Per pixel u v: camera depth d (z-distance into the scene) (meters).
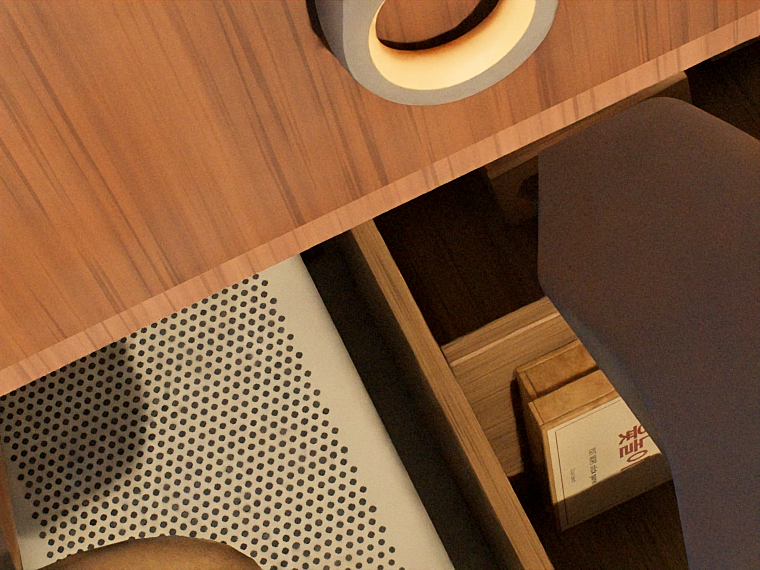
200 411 1.323
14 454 1.333
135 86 0.362
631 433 1.393
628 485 1.474
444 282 1.669
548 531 1.546
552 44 0.407
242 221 0.413
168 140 0.380
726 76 1.715
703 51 0.434
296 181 0.410
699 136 0.159
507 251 1.672
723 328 0.134
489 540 1.480
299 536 1.267
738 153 0.153
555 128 0.435
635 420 1.377
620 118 0.171
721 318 0.135
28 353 0.420
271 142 0.395
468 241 1.684
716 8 0.422
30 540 1.301
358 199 0.425
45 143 0.364
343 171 0.414
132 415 1.331
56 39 0.342
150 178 0.387
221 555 0.551
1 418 1.348
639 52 0.424
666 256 0.146
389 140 0.412
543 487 1.450
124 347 1.357
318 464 1.289
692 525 0.121
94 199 0.385
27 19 0.334
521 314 1.321
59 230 0.389
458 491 1.587
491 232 1.684
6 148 0.361
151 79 0.362
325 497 1.277
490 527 1.382
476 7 0.386
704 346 0.134
